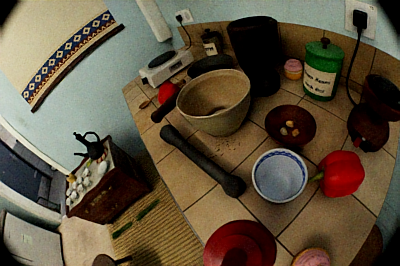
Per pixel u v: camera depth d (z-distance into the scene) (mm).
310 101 310
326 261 96
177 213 971
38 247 679
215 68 565
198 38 769
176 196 297
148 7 775
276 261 156
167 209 1016
